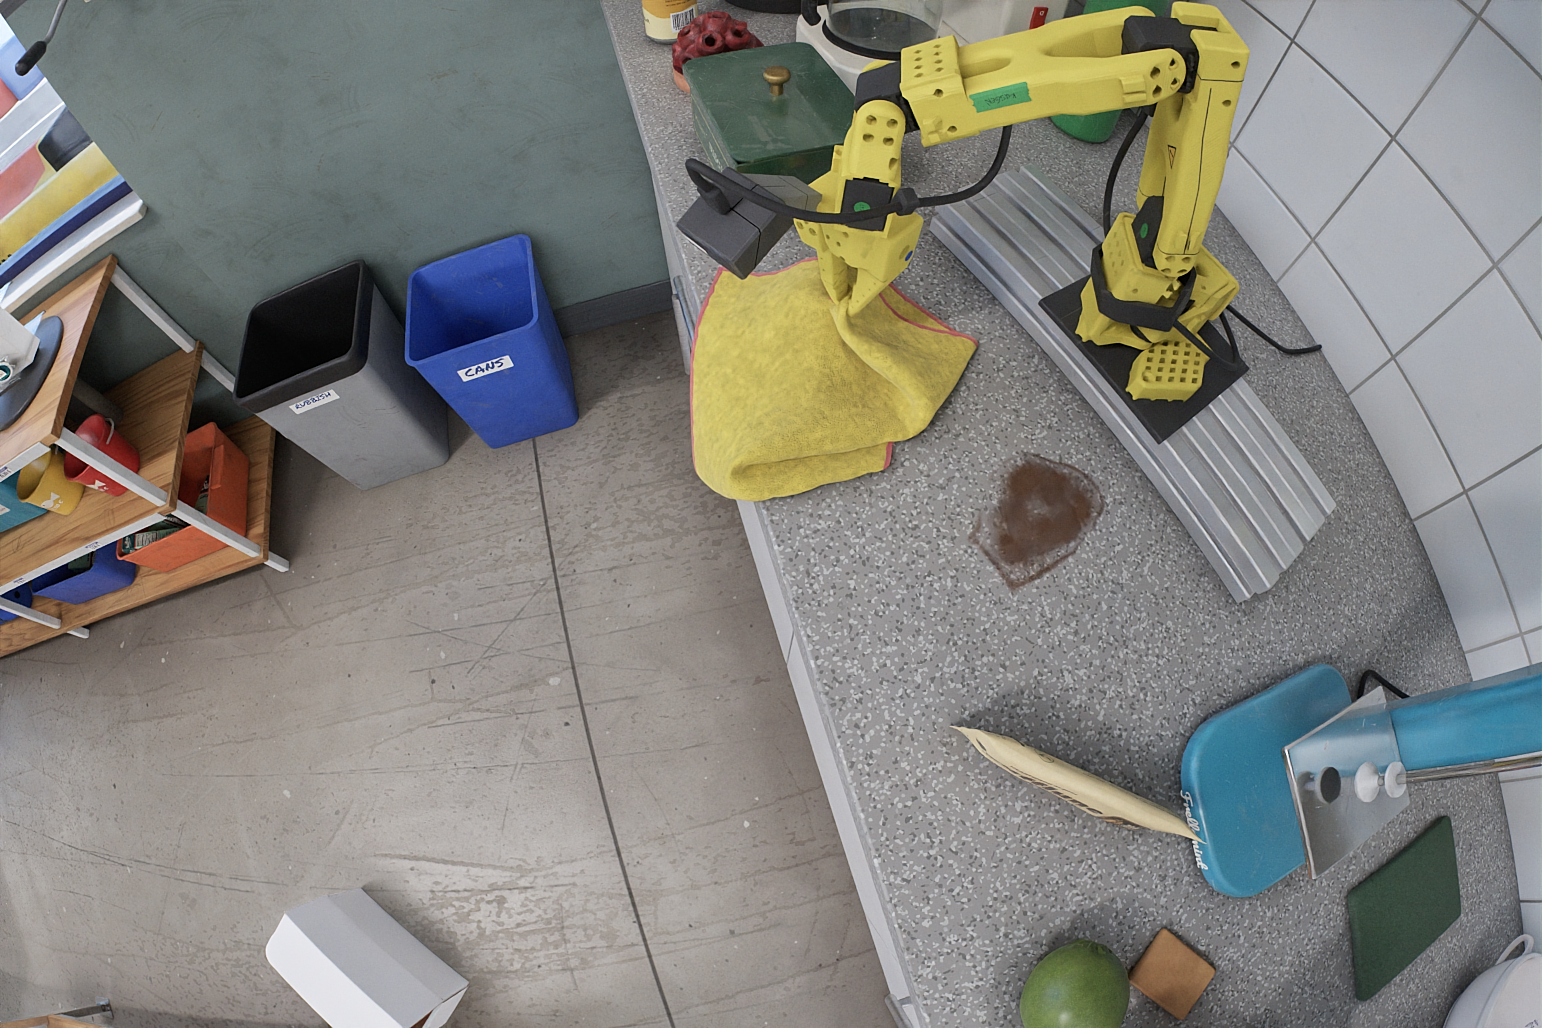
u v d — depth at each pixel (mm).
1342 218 405
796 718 1222
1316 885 299
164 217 805
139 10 481
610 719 1218
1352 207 389
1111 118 547
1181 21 200
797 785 1170
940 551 403
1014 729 358
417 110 892
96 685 1172
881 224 311
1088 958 262
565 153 1096
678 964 1027
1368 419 441
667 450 1452
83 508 919
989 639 380
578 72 946
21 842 939
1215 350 416
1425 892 274
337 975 775
